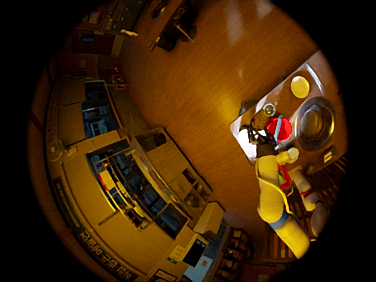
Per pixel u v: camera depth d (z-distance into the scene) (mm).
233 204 1723
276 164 189
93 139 1282
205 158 1733
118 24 957
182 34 972
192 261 841
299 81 223
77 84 1253
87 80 1573
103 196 956
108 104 1924
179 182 1495
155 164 1410
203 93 1297
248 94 943
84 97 1359
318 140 229
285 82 288
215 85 1145
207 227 1408
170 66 1399
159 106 1943
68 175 669
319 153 230
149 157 1408
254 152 565
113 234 700
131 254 627
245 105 702
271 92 369
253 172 1246
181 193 1390
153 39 634
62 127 800
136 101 2457
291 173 399
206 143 1602
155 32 578
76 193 656
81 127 1135
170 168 1546
